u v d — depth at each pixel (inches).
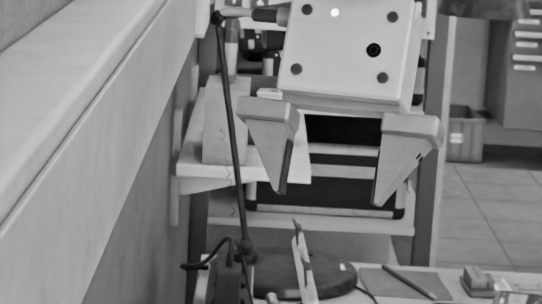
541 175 254.42
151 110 38.80
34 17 31.97
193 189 89.61
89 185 25.05
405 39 31.14
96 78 26.25
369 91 31.07
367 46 31.31
